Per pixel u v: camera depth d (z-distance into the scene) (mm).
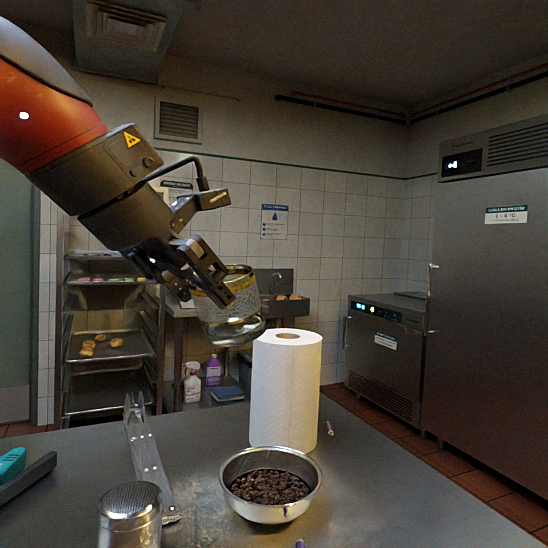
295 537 494
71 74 2287
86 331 2345
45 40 2223
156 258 383
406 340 2336
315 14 2016
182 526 506
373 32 2169
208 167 2654
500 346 1802
